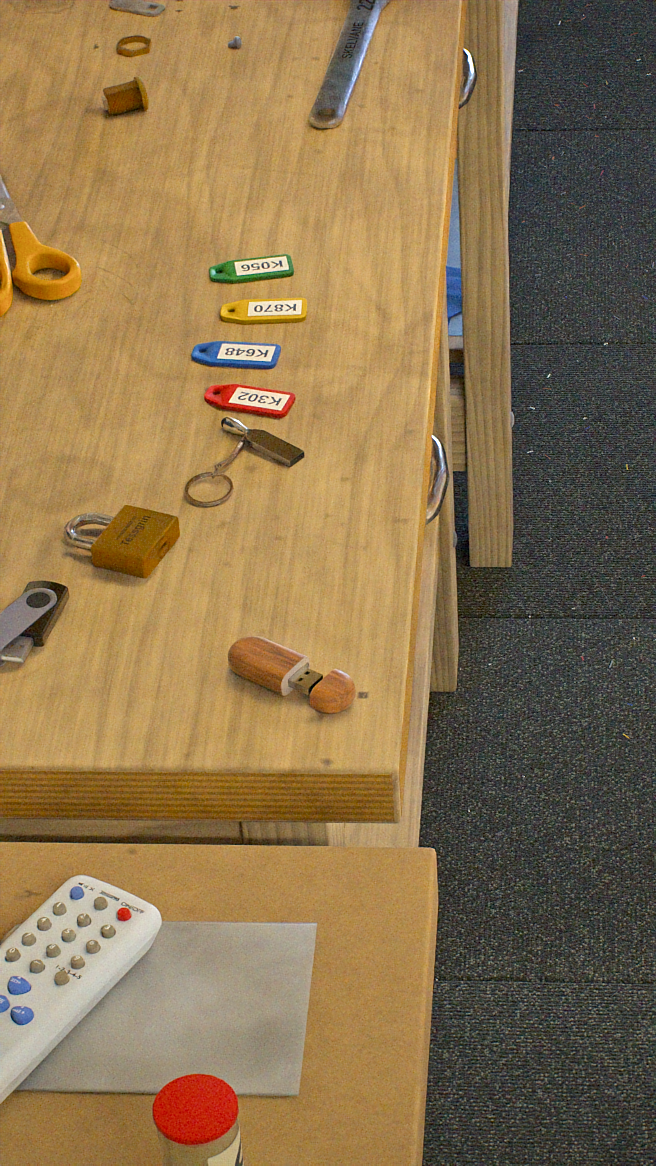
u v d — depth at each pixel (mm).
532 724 2639
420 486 1443
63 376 1543
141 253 1642
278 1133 1103
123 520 1410
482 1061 2307
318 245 1638
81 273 1628
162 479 1460
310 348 1551
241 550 1407
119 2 1901
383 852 1227
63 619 1371
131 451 1482
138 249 1646
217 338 1564
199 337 1566
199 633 1356
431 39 1837
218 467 1453
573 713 2648
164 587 1387
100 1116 1115
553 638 2739
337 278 1608
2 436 1500
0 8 1910
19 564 1408
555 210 3387
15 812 1305
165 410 1510
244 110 1774
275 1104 1115
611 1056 2303
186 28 1870
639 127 3537
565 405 3056
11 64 1843
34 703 1321
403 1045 1136
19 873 1229
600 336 3161
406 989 1161
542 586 2805
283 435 1485
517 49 3724
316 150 1728
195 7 1894
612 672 2692
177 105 1785
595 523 2883
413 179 1693
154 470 1467
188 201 1687
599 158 3481
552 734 2626
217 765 1279
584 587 2800
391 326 1564
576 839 2511
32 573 1402
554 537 2868
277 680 1308
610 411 3042
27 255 1623
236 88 1798
